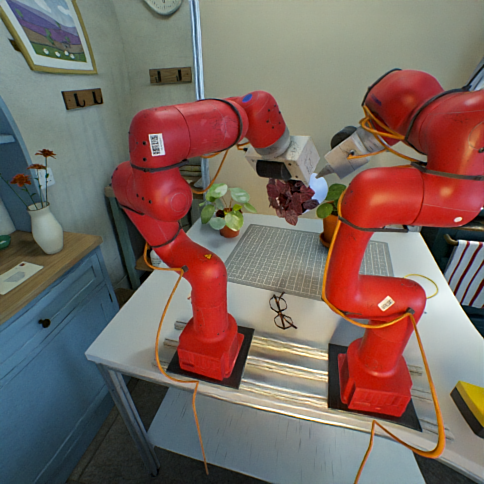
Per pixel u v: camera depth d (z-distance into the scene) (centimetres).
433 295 89.2
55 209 149.6
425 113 37.7
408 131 40.7
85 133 162.5
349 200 39.6
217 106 43.3
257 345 75.2
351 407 57.4
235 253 113.6
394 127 45.3
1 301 85.2
